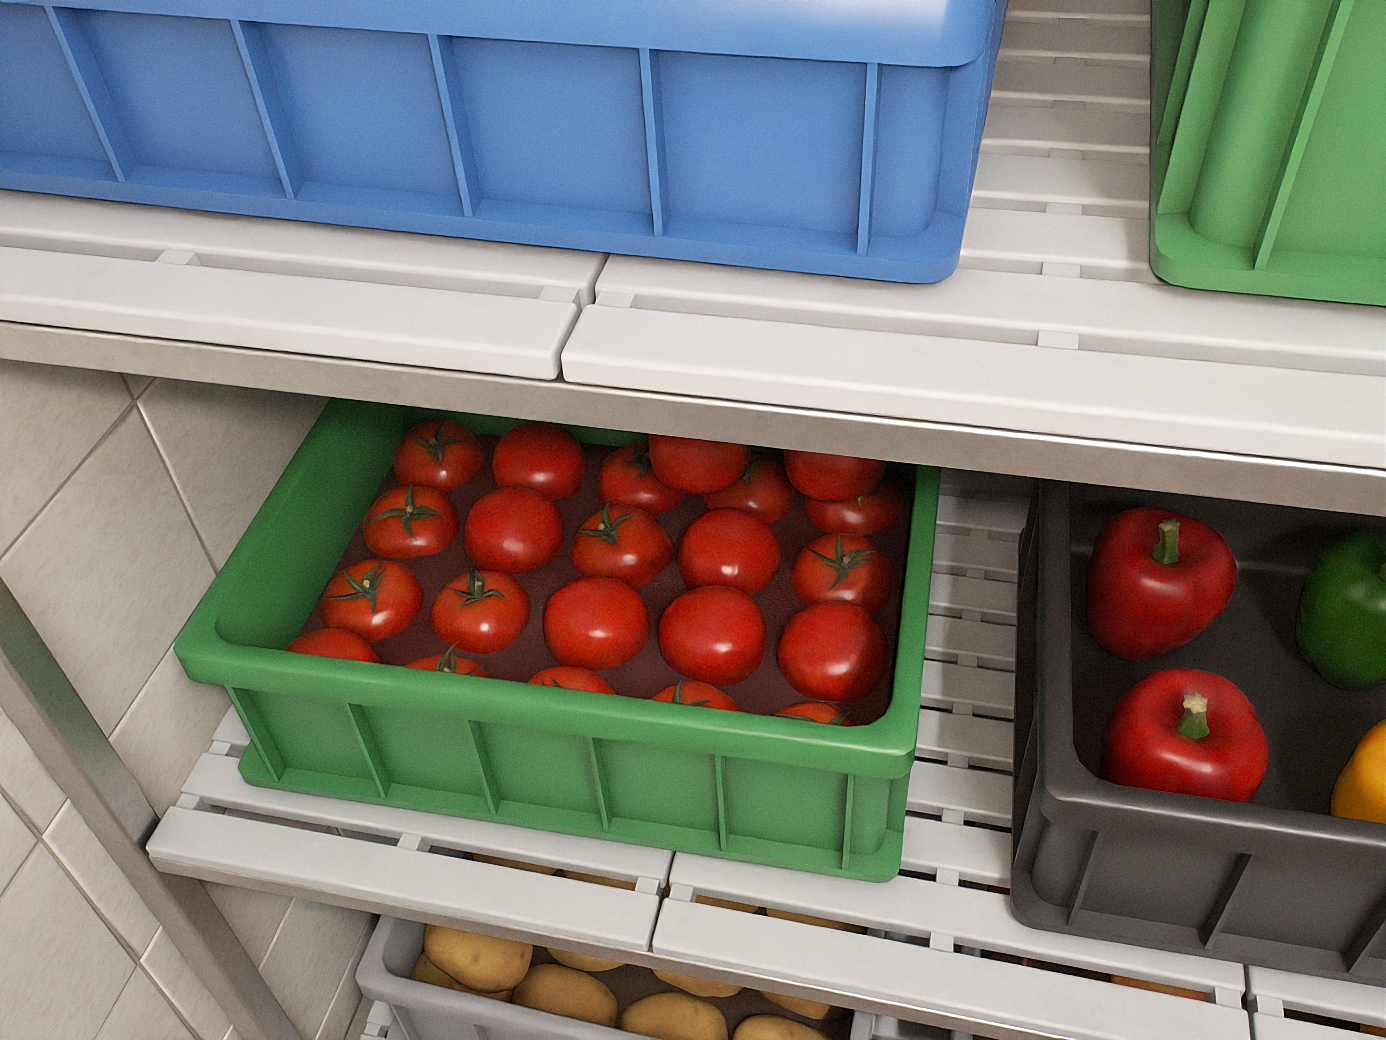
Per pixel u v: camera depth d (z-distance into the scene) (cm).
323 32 40.3
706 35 36.0
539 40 37.4
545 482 83.9
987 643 81.0
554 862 71.6
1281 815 56.6
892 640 74.8
